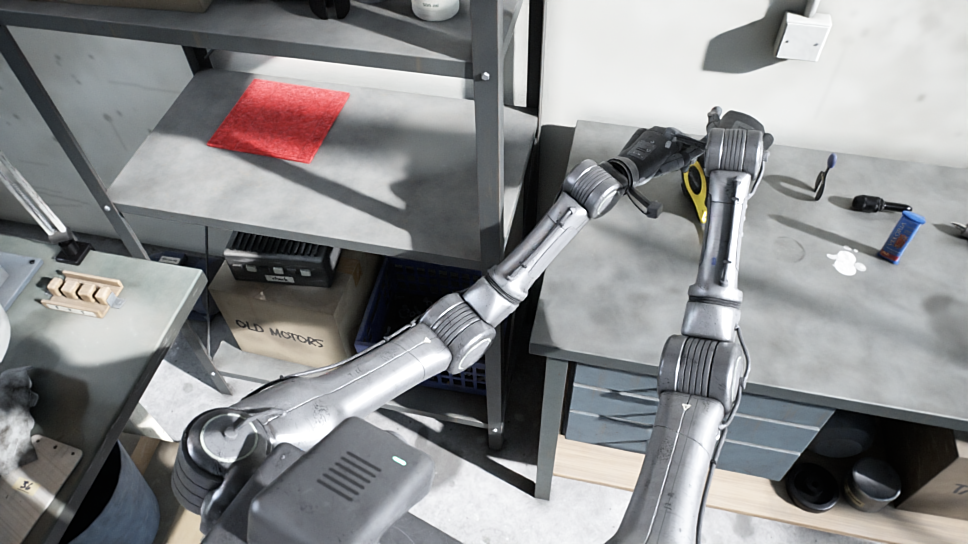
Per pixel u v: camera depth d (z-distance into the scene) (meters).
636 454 1.750
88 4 1.100
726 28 1.370
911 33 1.296
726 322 0.978
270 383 0.987
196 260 2.179
